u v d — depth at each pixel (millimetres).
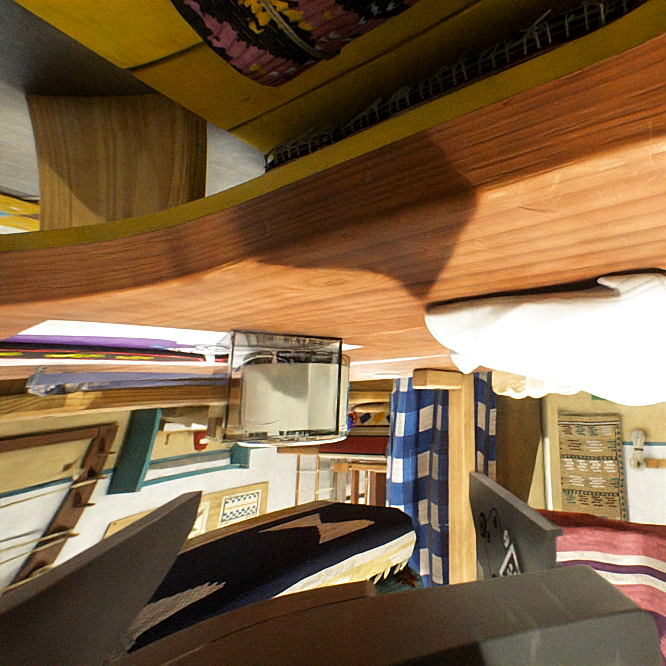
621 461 3484
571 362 214
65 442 3154
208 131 869
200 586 426
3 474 3037
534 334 205
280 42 431
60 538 3113
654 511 3341
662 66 96
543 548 100
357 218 136
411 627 63
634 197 116
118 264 203
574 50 157
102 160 813
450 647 58
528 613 66
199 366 511
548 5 491
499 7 491
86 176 818
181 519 126
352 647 59
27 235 337
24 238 337
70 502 3148
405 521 654
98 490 3247
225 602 419
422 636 60
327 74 581
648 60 98
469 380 731
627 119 98
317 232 144
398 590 620
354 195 138
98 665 115
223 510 3798
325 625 64
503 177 112
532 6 491
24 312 234
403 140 131
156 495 3450
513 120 113
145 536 111
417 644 59
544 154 107
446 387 669
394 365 574
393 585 625
